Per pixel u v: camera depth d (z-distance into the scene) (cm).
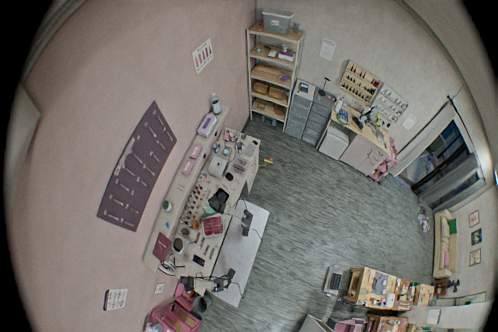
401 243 220.1
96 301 50.6
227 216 170.0
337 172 273.4
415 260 201.9
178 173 138.6
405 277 193.5
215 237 162.1
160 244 114.6
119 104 57.7
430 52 59.4
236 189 180.5
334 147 254.9
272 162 267.7
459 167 98.7
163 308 149.3
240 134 206.4
